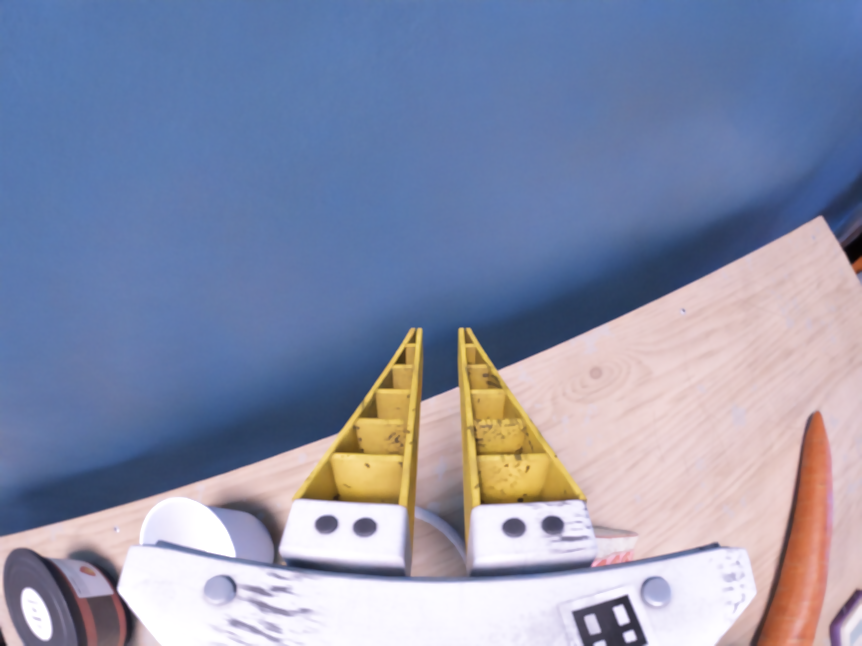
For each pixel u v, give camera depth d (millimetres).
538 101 151
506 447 107
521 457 91
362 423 104
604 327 331
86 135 87
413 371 125
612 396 311
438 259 237
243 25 84
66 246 116
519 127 162
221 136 114
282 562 278
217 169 125
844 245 736
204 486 301
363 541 72
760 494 267
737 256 551
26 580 184
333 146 138
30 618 170
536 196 214
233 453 433
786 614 189
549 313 406
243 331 223
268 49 95
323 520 75
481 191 194
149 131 99
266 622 52
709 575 54
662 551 263
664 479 283
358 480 96
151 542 218
